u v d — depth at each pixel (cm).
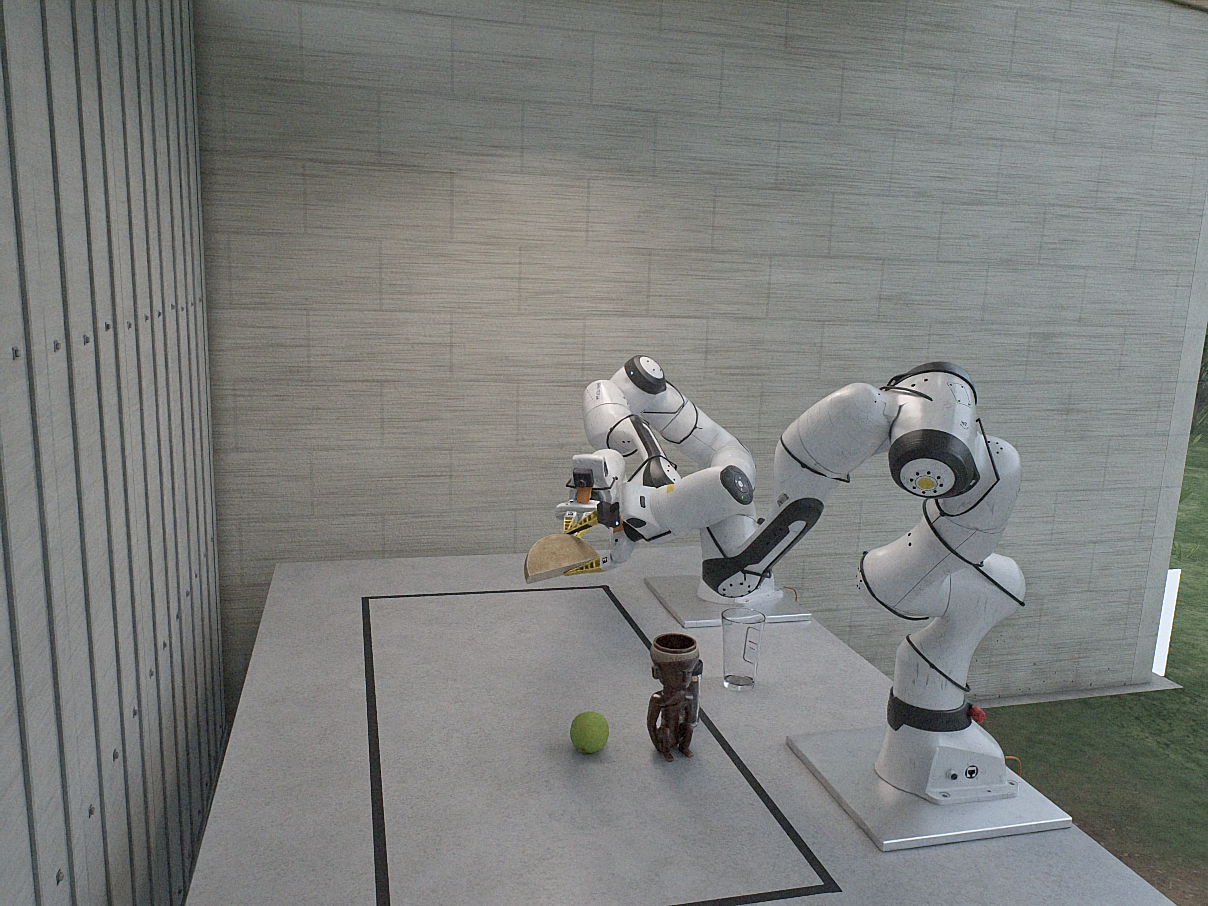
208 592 249.8
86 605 131.2
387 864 131.6
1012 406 332.2
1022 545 345.2
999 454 128.7
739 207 291.5
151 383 180.2
